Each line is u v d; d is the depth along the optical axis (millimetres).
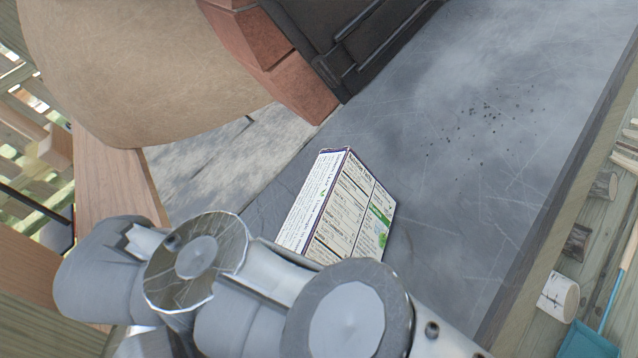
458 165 302
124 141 532
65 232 554
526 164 280
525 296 360
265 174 385
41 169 712
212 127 491
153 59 450
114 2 441
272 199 354
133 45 447
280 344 66
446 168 304
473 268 239
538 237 246
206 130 493
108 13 444
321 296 72
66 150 720
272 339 69
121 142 538
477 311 220
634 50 336
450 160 309
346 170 254
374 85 429
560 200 263
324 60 386
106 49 453
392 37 436
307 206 235
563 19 389
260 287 75
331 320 69
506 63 371
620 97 483
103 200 472
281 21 364
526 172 275
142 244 81
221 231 82
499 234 248
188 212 386
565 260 834
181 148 487
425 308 76
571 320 745
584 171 428
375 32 423
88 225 444
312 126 415
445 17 481
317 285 73
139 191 456
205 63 455
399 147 342
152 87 462
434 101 370
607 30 352
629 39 334
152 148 516
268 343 69
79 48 463
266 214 342
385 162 334
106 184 499
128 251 79
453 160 308
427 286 241
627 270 777
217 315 71
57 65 491
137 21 442
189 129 491
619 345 696
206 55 453
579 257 816
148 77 458
